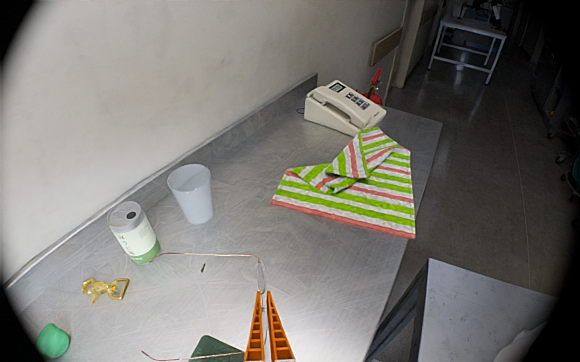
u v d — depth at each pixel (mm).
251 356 231
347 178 582
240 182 592
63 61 316
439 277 474
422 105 2880
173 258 441
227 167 632
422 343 386
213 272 424
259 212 525
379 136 743
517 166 2055
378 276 422
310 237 480
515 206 1696
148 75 437
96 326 346
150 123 476
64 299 371
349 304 387
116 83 394
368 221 506
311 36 865
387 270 430
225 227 495
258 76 702
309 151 689
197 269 427
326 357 331
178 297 390
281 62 771
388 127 791
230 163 645
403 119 833
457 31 6789
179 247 459
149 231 407
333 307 384
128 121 436
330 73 1118
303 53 861
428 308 430
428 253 1424
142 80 431
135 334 343
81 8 307
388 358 1026
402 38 2836
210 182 591
